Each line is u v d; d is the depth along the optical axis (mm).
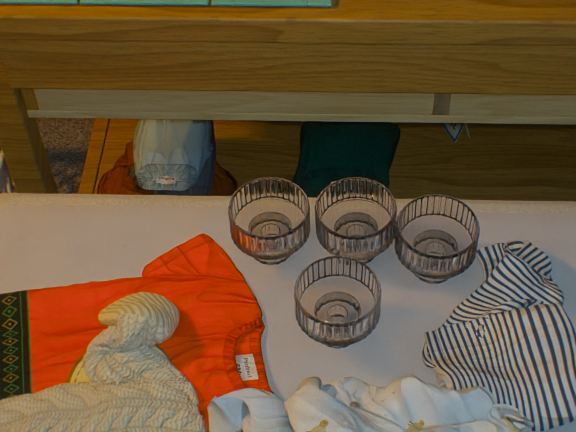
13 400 981
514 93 1189
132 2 1124
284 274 1093
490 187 1620
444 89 1188
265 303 1069
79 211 1151
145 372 992
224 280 1081
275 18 1114
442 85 1184
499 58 1150
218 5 1129
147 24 1124
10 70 1187
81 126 2056
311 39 1132
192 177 1496
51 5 1133
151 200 1167
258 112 1262
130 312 1000
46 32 1137
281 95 1239
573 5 1121
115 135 1704
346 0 1131
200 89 1200
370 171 1510
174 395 974
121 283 1081
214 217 1143
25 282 1090
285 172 1646
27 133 1279
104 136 1731
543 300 1047
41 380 1007
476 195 1610
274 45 1146
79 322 1048
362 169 1513
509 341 1000
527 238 1119
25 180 1345
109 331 999
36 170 1329
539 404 956
